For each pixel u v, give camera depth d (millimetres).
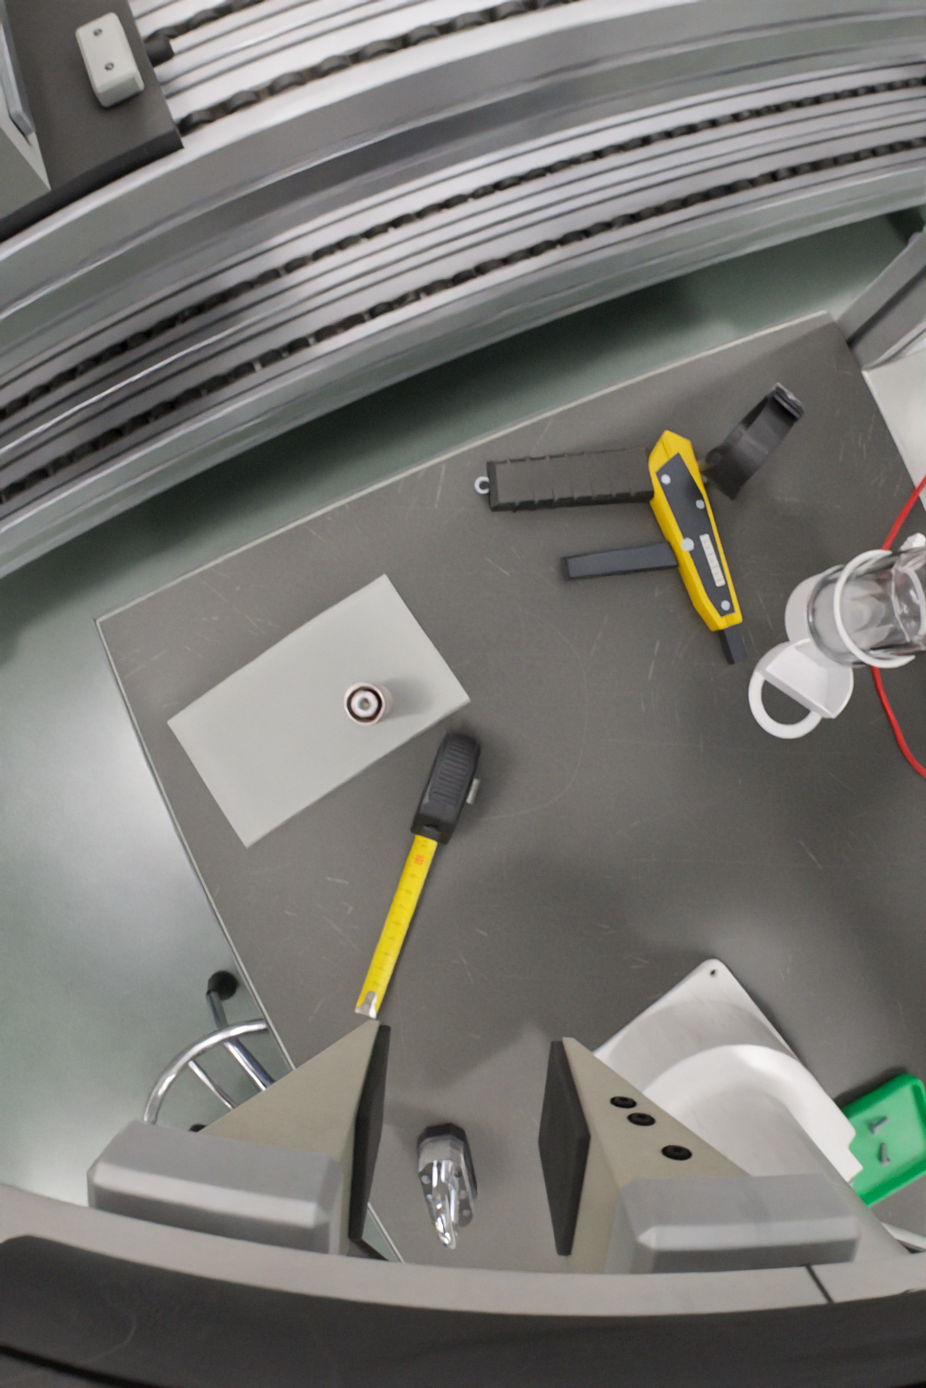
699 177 937
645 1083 386
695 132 947
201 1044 946
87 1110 1177
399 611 457
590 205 933
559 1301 53
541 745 459
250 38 502
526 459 442
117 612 458
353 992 453
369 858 456
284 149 515
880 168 946
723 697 462
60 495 890
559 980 456
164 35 498
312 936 454
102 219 496
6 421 910
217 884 453
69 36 464
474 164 930
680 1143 90
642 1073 397
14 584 1197
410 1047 453
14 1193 55
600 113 615
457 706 458
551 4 510
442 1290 54
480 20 506
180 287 918
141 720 455
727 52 571
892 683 465
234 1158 70
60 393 912
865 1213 261
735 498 424
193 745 453
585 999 456
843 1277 56
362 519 460
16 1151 1171
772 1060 383
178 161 480
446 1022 454
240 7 503
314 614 458
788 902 460
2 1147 1170
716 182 939
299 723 455
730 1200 70
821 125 944
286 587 458
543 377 1224
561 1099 110
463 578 461
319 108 487
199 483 1208
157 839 1193
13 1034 1177
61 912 1186
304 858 455
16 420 909
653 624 463
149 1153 68
